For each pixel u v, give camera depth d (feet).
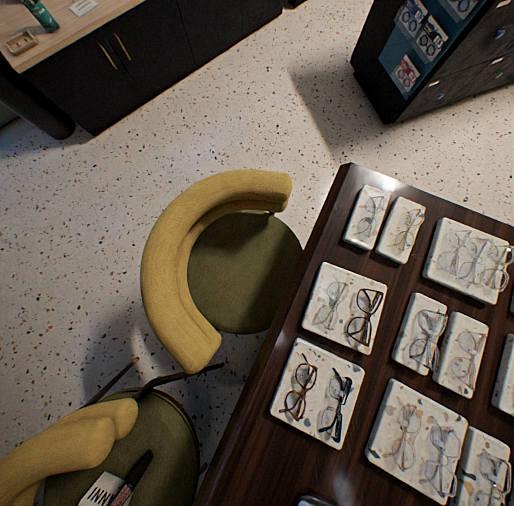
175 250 2.077
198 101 5.285
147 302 1.872
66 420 2.012
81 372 4.008
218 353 4.031
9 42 3.386
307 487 1.567
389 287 1.862
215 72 5.469
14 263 4.489
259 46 5.624
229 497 1.563
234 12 4.860
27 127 5.222
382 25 4.057
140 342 4.101
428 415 1.585
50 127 4.739
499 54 3.721
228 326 2.643
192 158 4.943
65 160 5.001
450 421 1.574
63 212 4.717
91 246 4.535
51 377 4.000
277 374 1.732
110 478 2.281
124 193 4.786
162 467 2.328
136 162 4.951
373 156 4.859
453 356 1.667
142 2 3.736
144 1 3.743
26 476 1.612
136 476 2.059
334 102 5.197
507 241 1.928
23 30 3.491
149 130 5.132
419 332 1.710
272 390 1.708
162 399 2.618
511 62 4.120
